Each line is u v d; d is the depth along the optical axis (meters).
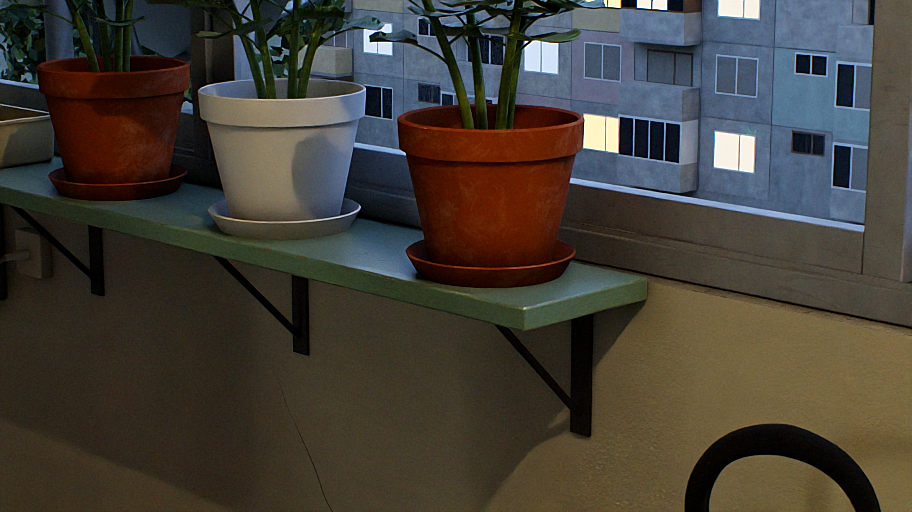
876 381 1.592
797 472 1.666
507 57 1.694
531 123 1.815
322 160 1.912
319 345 2.113
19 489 2.631
